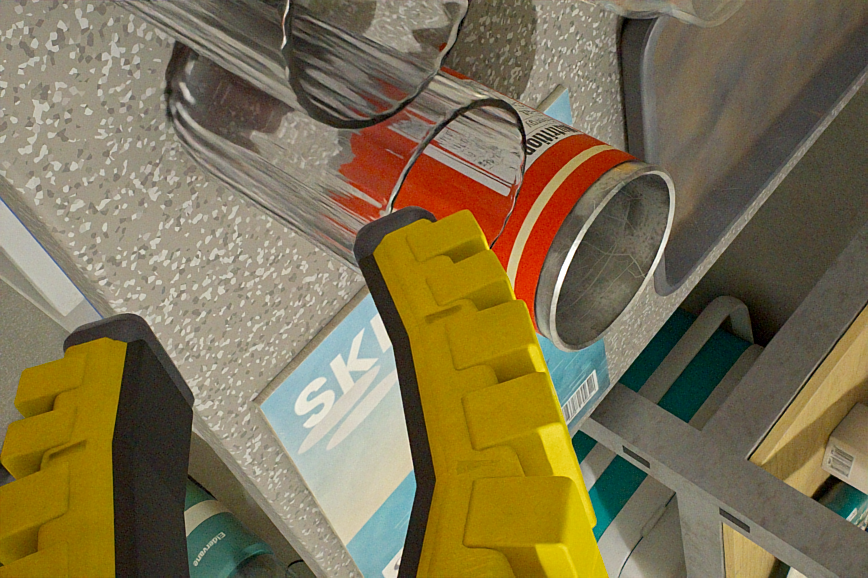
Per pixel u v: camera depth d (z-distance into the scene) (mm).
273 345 483
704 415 1324
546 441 146
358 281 508
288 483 541
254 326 467
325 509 567
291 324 485
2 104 336
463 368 156
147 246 403
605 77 591
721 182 757
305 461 533
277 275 463
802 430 816
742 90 723
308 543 581
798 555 744
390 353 546
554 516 135
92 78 354
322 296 493
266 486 528
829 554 733
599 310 457
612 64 590
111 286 399
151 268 409
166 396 185
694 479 777
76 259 384
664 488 1287
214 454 1828
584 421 786
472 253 175
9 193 366
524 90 539
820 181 1157
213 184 413
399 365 162
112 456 166
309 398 512
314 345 499
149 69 368
